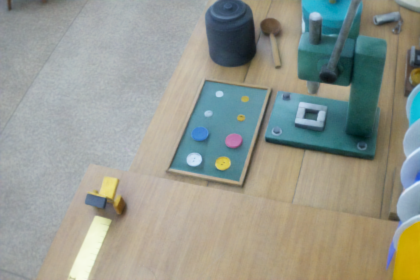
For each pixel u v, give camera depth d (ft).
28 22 8.536
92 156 6.629
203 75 3.574
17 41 8.256
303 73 2.793
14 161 6.715
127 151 6.619
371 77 2.665
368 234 2.387
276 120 3.198
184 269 2.383
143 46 7.784
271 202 2.550
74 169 6.533
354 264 2.306
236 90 3.436
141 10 8.330
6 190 6.441
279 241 2.420
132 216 2.580
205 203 2.585
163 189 2.658
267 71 3.538
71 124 6.997
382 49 2.572
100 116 7.026
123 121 6.927
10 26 8.543
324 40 2.694
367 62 2.594
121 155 6.591
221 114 3.326
